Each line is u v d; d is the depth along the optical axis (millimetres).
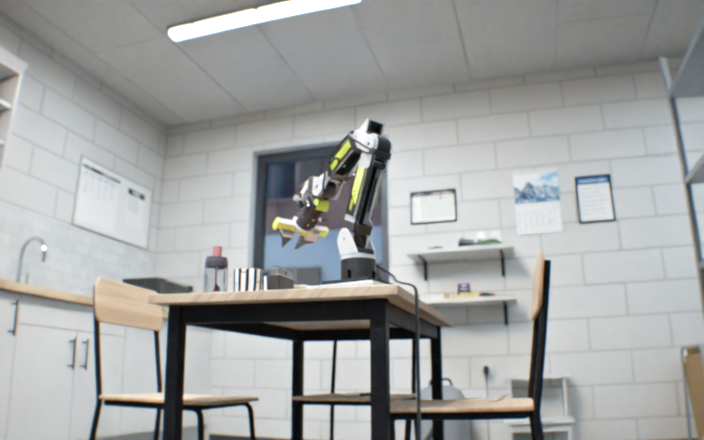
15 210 3130
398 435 3565
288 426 3793
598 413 3245
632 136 3604
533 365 1619
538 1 3118
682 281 3289
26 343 2487
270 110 4497
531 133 3819
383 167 1499
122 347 3153
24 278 3155
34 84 3332
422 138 4048
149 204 4425
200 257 4342
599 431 3217
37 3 3043
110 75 3891
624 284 3393
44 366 2577
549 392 3364
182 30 3289
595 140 3674
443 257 3689
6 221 3060
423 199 3921
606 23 3295
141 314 1957
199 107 4432
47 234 3362
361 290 1331
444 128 4018
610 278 3426
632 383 3232
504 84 3969
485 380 3499
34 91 3330
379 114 4199
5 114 2797
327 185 1646
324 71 3926
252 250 4308
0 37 3082
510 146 3841
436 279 3758
